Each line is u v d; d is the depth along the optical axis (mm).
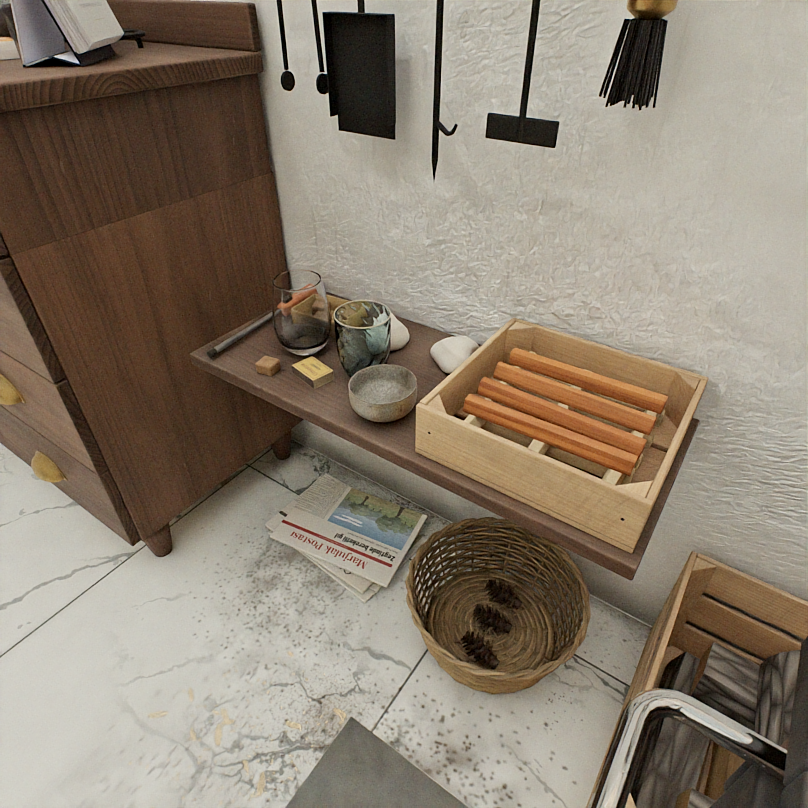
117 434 883
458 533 1033
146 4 901
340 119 779
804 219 569
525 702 893
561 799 788
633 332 737
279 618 1009
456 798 787
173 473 1011
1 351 844
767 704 729
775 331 637
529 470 590
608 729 861
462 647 935
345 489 1224
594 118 633
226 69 799
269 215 982
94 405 832
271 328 929
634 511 537
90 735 853
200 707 886
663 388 725
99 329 796
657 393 683
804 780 219
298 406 764
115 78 682
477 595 1038
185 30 881
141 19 924
